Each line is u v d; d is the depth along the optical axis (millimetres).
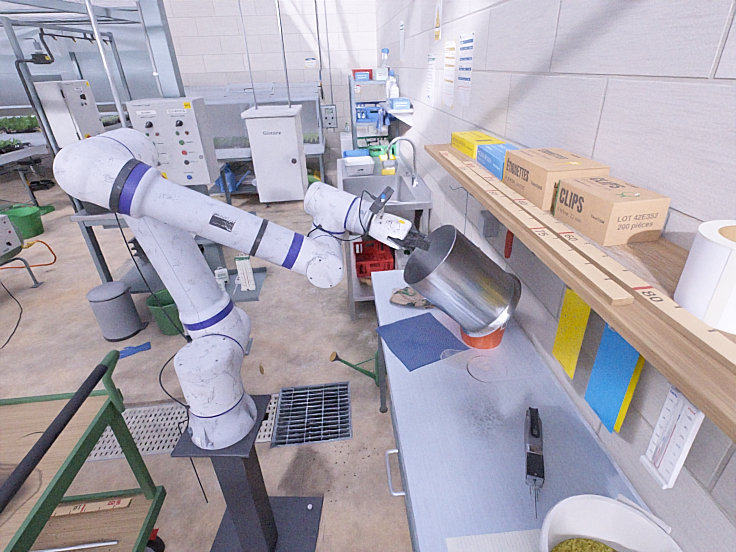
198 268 1134
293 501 1715
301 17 5014
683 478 714
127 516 1397
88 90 2698
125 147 928
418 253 1116
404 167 3424
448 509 849
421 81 2649
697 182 640
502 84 1363
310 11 4995
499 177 1092
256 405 1283
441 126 2218
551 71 1048
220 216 927
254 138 1800
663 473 688
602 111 858
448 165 1258
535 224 758
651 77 718
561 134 1023
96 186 834
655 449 701
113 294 2666
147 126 1794
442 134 2210
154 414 2192
